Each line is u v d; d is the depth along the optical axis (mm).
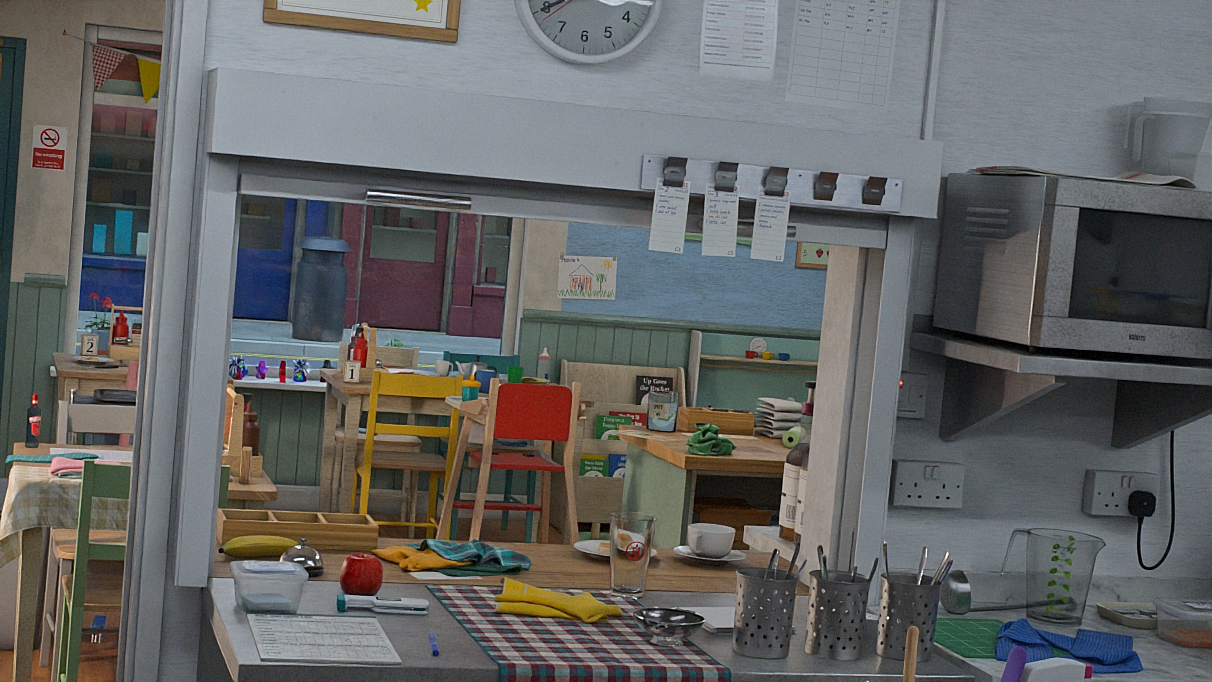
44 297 9031
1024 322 3445
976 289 3625
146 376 3442
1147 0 3879
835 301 3846
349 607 3309
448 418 9620
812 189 3529
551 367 9743
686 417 6157
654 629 3219
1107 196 3399
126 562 3488
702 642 3301
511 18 3524
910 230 3689
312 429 9437
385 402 8304
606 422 9694
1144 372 3443
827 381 3858
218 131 3231
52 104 8961
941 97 3775
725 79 3649
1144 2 3878
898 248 3685
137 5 9025
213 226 3327
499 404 7540
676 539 5654
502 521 9416
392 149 3314
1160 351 3457
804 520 3923
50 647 6450
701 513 5694
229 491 5359
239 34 3393
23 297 9005
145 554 3416
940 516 3858
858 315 3769
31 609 5277
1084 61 3853
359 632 3129
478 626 3266
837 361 3818
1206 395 3645
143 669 3433
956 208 3724
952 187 3746
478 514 7530
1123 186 3406
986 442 3871
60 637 5810
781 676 3136
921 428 3829
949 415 3801
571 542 7656
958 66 3778
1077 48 3846
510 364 9370
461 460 7858
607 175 3424
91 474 5040
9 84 8904
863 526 3719
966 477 3866
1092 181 3388
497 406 7539
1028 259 3446
